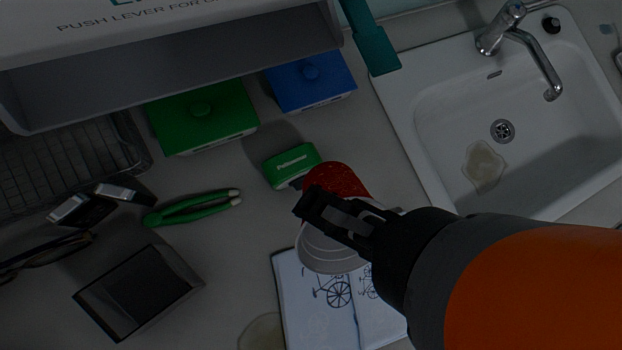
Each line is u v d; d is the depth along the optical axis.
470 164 0.944
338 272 0.393
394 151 0.764
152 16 0.268
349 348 0.630
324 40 0.460
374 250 0.302
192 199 0.608
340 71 0.718
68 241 0.533
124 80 0.374
